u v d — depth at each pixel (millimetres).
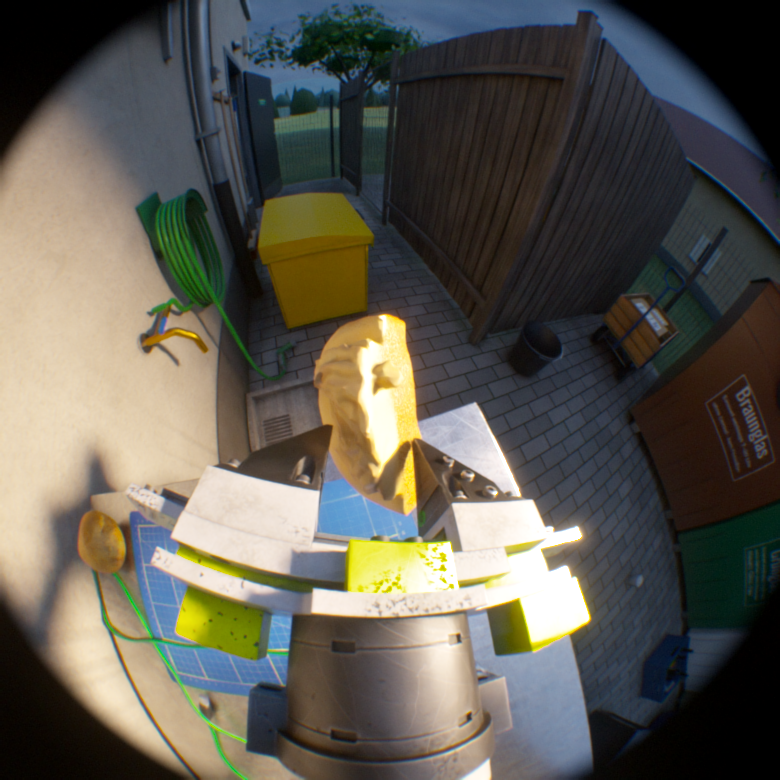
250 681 99
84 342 226
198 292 633
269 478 78
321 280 1232
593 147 450
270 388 1179
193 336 490
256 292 1592
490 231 1053
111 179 205
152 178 375
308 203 1248
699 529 515
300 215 1133
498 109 586
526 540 72
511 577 65
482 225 1088
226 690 82
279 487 73
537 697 84
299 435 117
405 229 1952
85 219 172
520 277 1080
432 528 94
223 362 959
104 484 219
